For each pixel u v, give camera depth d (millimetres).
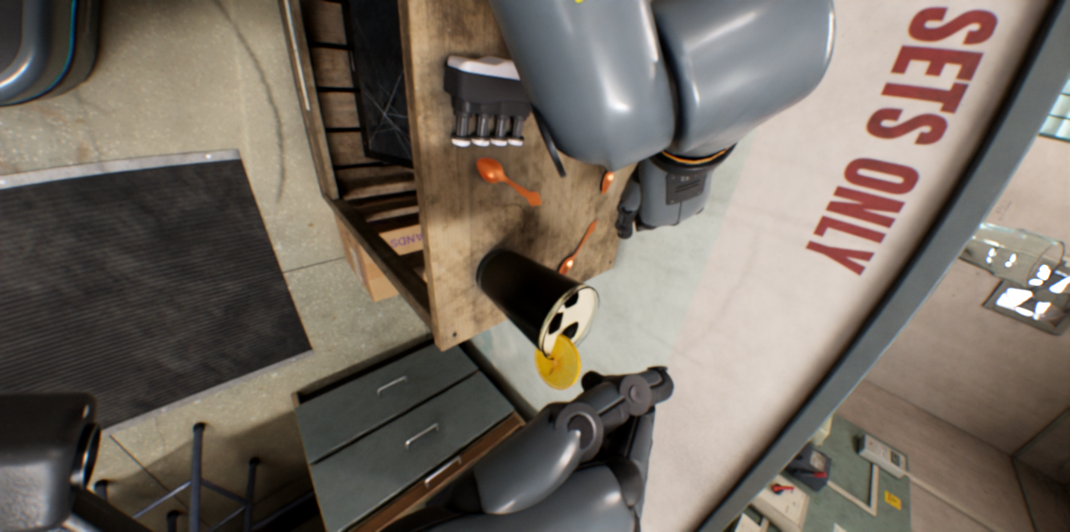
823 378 398
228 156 668
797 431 424
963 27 227
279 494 1123
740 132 146
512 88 259
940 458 1537
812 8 104
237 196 710
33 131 447
